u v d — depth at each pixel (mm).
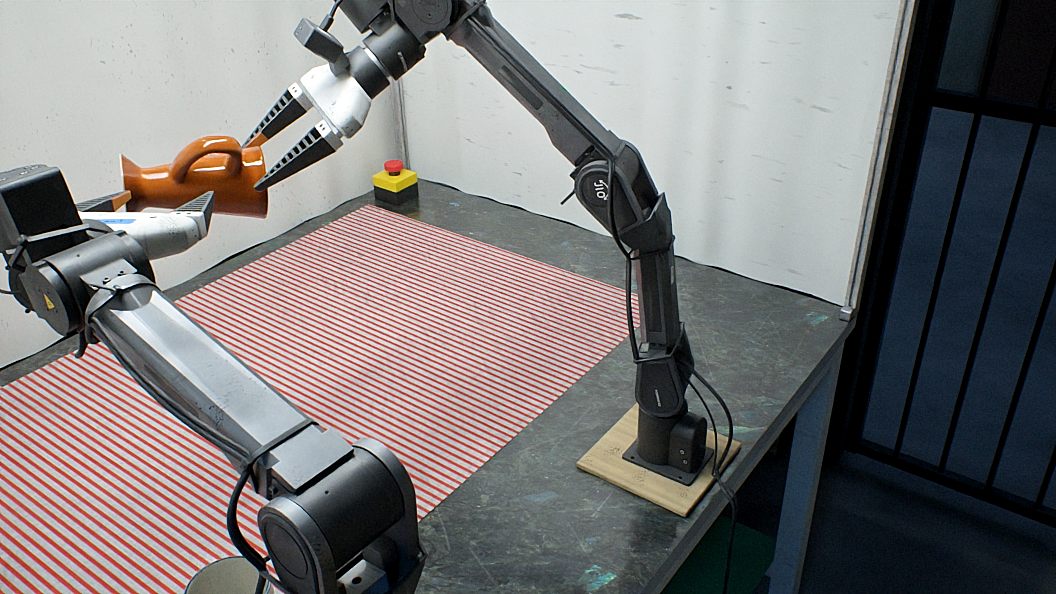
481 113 1877
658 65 1579
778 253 1598
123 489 1205
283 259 1743
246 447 587
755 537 1869
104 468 1242
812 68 1425
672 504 1150
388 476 590
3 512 1174
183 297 1628
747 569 1797
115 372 1434
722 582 1771
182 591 1057
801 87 1447
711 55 1511
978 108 1831
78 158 1455
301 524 547
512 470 1222
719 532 1883
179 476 1225
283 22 1702
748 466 1302
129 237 701
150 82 1513
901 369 2761
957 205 1945
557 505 1164
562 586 1052
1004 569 2089
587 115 1039
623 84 1639
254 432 591
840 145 1450
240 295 1630
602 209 1034
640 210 1028
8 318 1436
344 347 1481
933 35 1821
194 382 613
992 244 3429
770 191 1554
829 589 2047
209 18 1577
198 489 1202
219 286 1659
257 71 1680
